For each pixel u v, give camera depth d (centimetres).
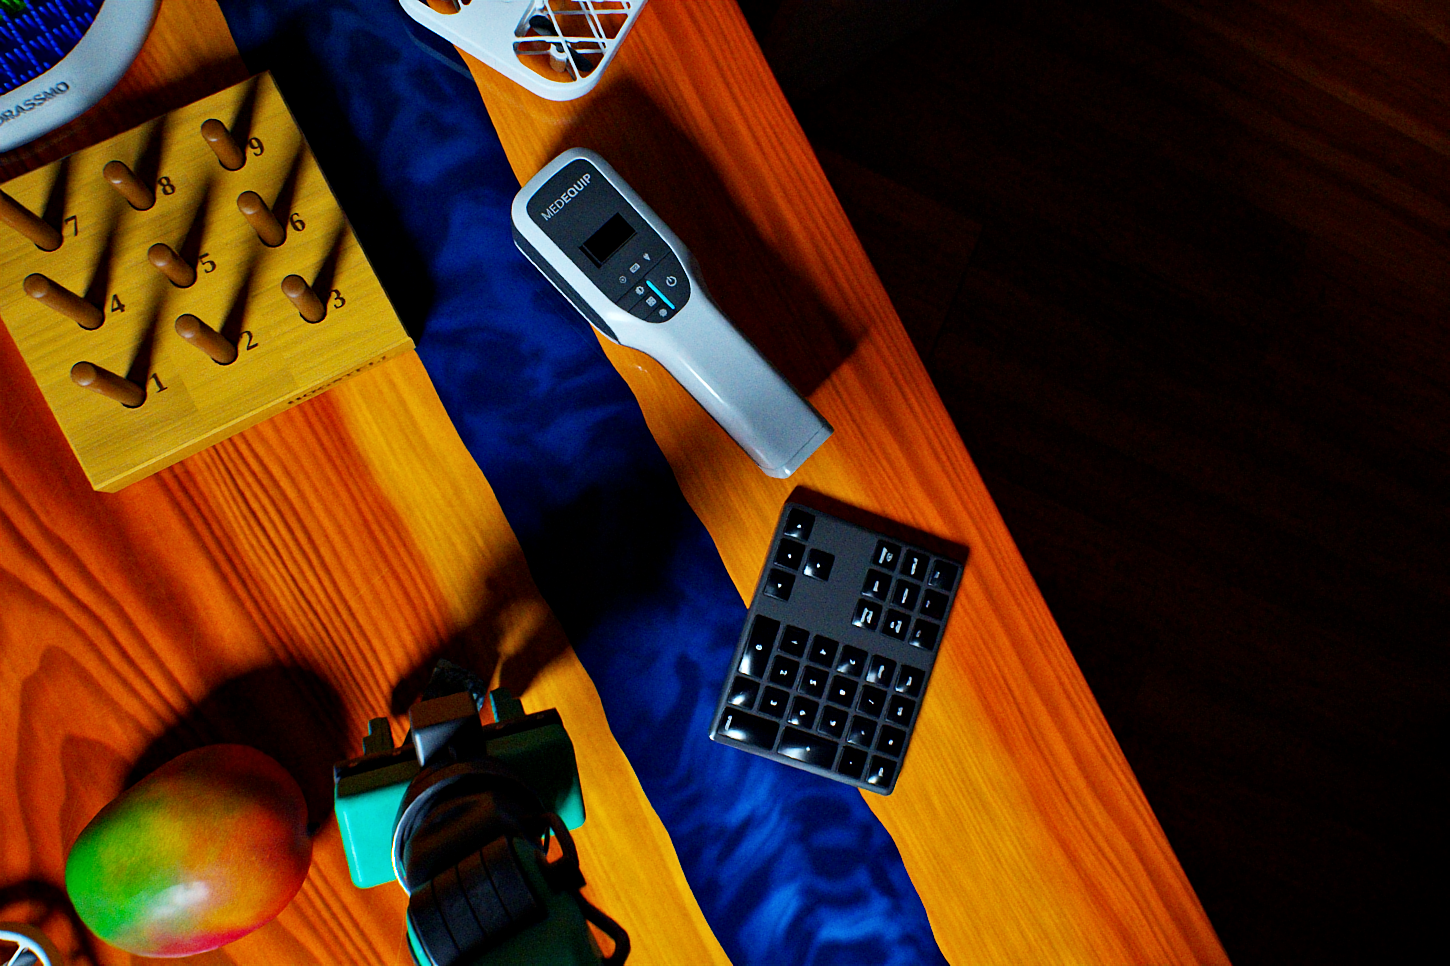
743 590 76.2
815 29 128.1
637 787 74.5
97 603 69.9
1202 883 161.3
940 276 160.0
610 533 75.0
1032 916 78.2
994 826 78.1
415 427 73.4
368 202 73.7
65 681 69.4
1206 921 80.2
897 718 76.2
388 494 73.0
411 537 73.0
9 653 69.0
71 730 69.3
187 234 68.6
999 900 77.9
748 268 77.5
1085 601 160.8
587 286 70.1
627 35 77.0
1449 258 173.0
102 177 68.0
